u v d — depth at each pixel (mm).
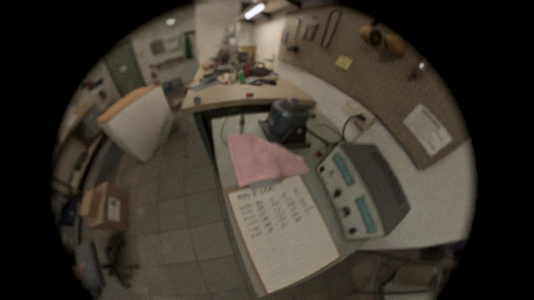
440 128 103
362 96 326
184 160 1254
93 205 455
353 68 279
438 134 117
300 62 517
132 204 920
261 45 804
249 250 253
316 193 345
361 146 276
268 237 272
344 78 349
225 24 614
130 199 938
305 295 760
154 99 857
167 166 1191
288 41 467
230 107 545
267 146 391
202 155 1309
